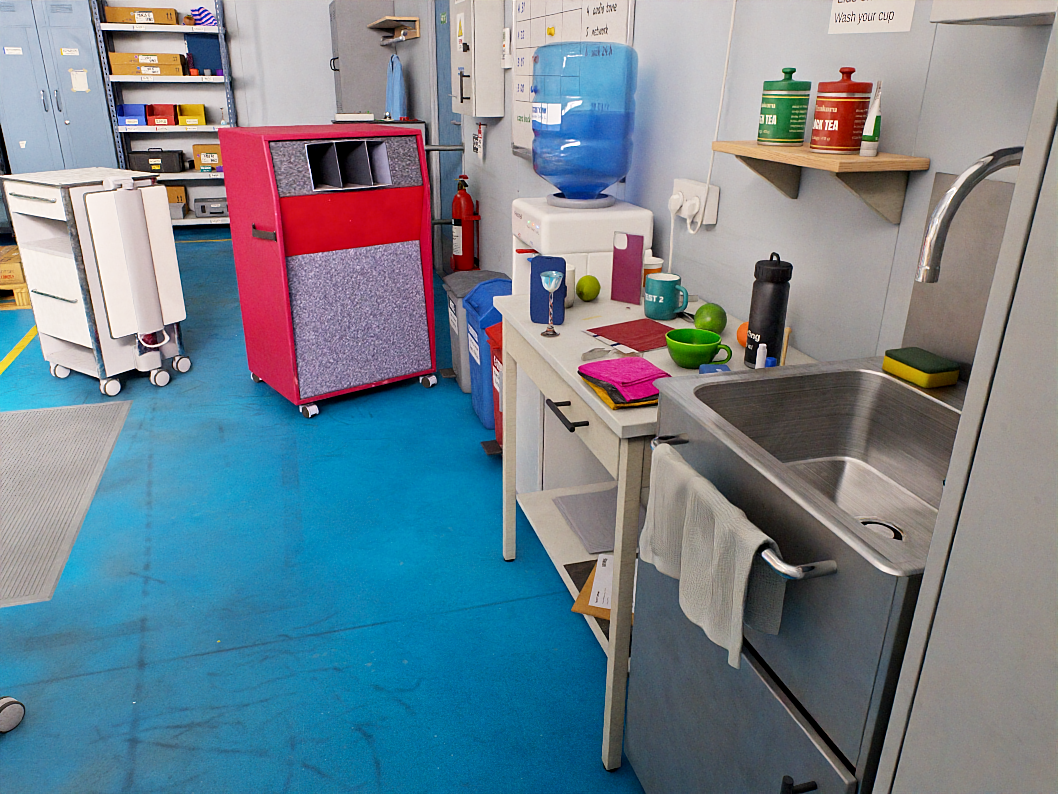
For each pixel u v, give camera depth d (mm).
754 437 1261
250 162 2917
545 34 2872
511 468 2134
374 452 2885
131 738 1638
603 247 2063
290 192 2872
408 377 3411
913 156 1275
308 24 6785
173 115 6341
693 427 1135
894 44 1298
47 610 2023
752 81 1691
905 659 764
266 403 3302
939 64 1215
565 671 1835
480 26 3372
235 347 3969
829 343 1532
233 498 2564
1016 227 601
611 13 2309
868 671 818
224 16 6589
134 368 3413
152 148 6547
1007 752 658
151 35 6492
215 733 1653
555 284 1641
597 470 2312
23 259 3328
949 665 710
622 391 1320
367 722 1685
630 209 2080
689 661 1187
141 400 3318
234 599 2073
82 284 3142
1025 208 592
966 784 705
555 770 1573
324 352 3152
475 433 3047
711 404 1220
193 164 6819
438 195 5335
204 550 2284
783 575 846
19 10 5814
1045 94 568
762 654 1015
